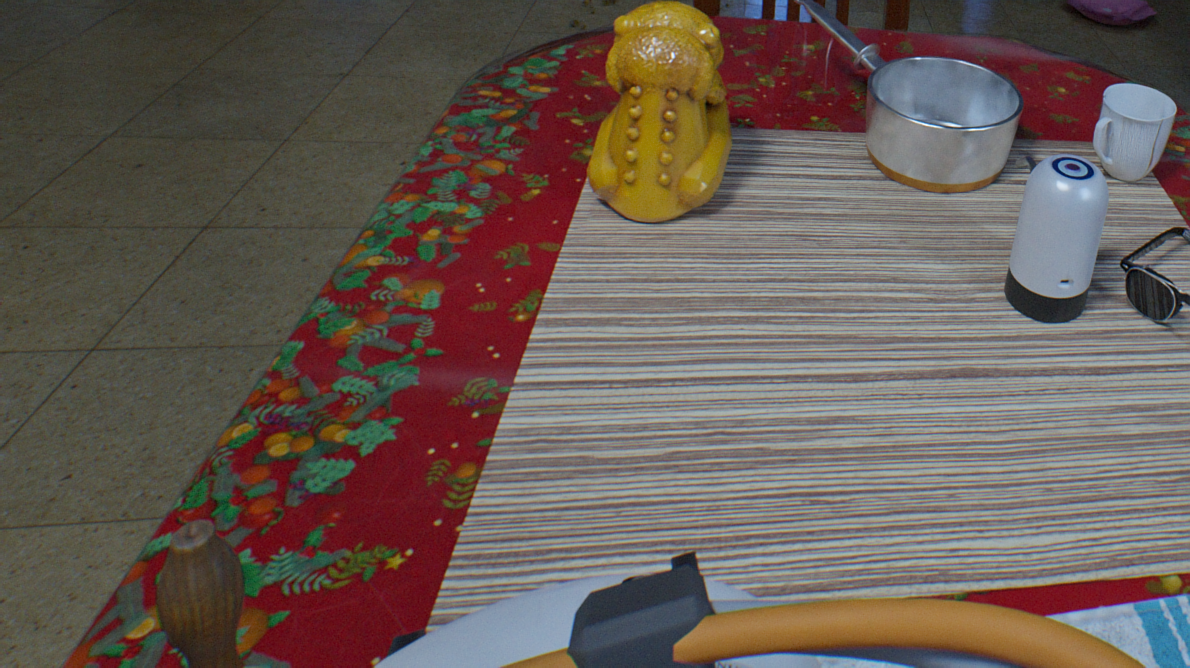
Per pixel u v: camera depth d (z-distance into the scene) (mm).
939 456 626
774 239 817
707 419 623
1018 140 1061
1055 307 766
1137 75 3220
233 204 1848
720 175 831
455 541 518
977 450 636
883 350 711
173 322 1552
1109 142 985
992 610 77
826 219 857
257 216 1827
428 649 112
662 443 599
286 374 597
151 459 1321
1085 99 1197
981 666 77
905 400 667
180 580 339
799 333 713
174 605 339
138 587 466
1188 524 608
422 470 555
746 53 1157
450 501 539
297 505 521
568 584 124
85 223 1732
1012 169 998
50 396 1387
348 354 622
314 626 465
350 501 529
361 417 581
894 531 567
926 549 559
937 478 609
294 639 458
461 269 719
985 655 76
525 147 887
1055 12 3680
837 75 1144
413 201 778
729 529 550
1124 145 976
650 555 527
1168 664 515
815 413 643
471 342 653
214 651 357
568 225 790
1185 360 757
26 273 1598
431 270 711
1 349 1449
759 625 80
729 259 781
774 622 80
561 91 996
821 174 927
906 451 625
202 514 505
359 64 2432
